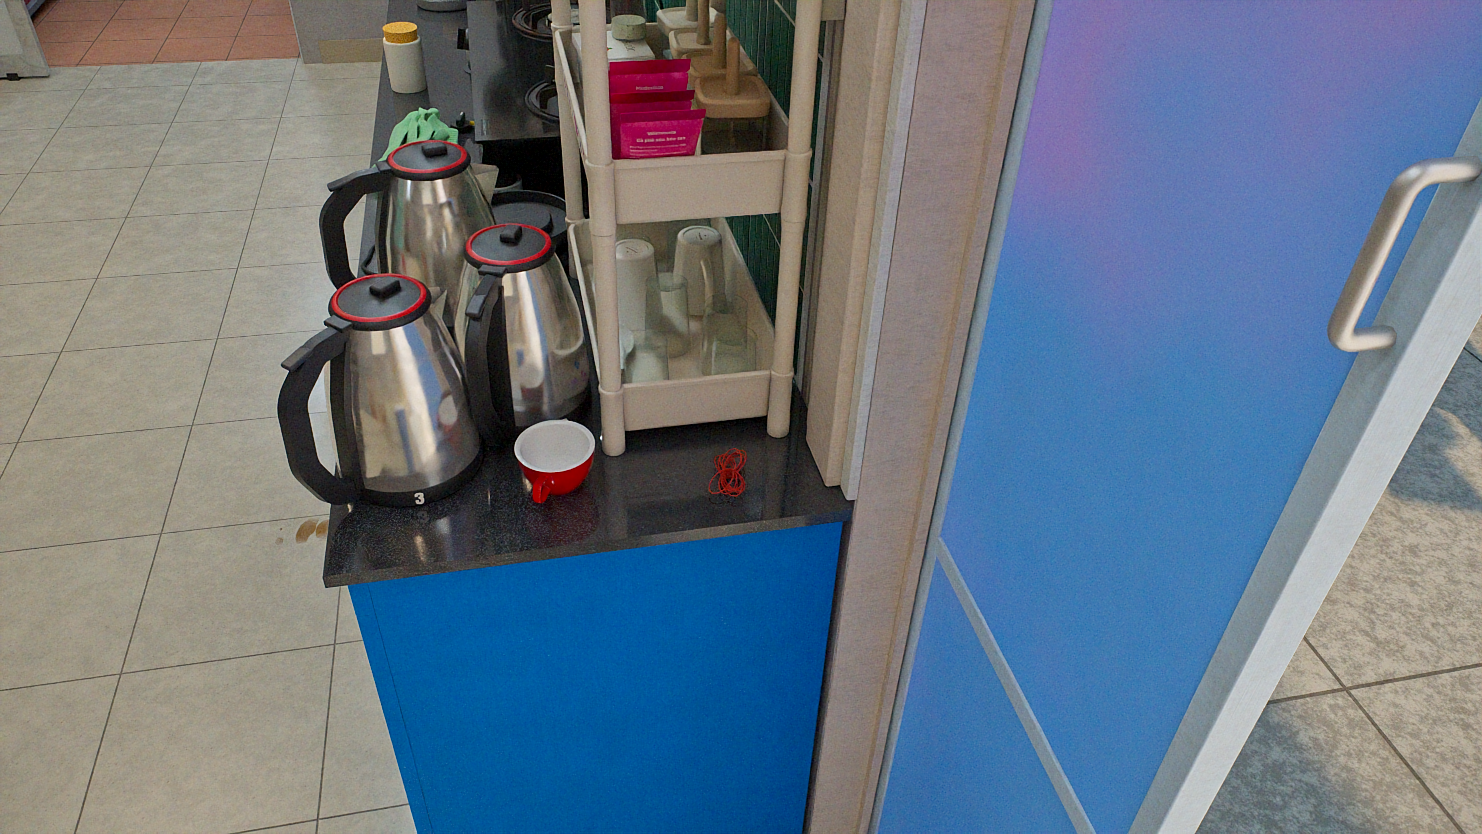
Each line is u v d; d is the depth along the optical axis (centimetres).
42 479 251.2
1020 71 95.9
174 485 251.3
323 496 117.9
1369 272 55.0
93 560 231.5
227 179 376.9
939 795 140.4
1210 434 76.1
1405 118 56.8
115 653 212.1
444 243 138.1
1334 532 67.0
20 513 242.0
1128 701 91.0
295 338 300.9
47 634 215.2
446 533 120.5
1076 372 93.6
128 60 462.6
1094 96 86.1
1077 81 88.3
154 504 246.0
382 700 131.5
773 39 138.6
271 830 183.7
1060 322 95.5
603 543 120.8
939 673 135.5
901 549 134.7
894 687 150.5
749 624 137.9
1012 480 108.6
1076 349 93.2
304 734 199.0
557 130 177.2
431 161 136.1
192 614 220.7
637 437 135.3
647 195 113.5
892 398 118.6
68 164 381.5
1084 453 93.8
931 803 143.9
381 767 194.2
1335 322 57.3
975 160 102.2
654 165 110.9
